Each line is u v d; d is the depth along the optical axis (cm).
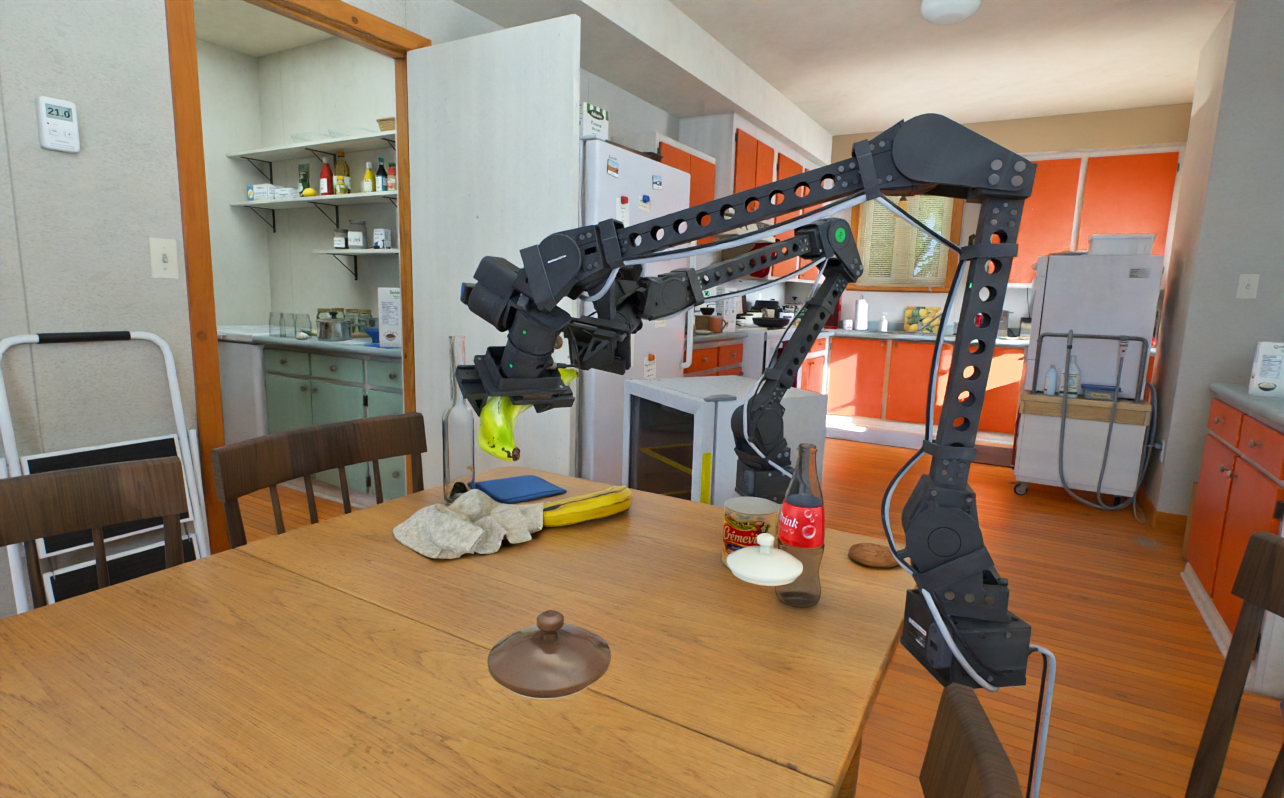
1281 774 73.1
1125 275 363.7
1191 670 211.2
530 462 249.5
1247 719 186.8
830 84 450.4
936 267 602.1
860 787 156.7
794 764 56.7
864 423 595.7
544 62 225.1
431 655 71.8
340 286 414.2
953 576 67.8
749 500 100.5
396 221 381.9
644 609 83.6
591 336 100.7
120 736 57.6
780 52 393.7
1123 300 365.5
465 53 242.1
